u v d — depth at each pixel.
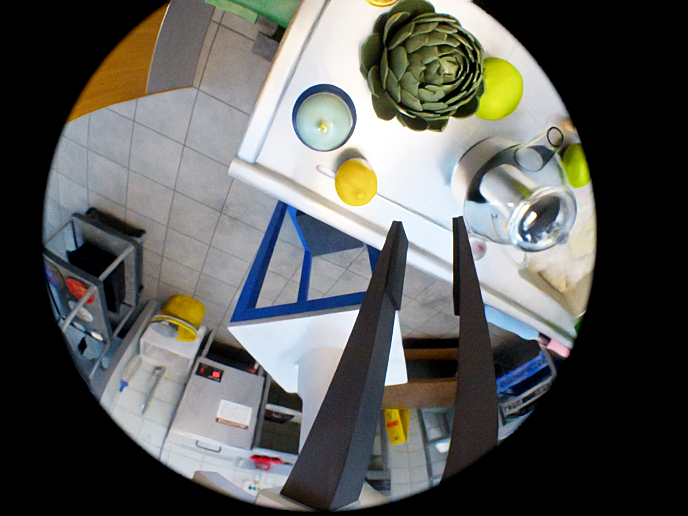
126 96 0.655
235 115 1.113
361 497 0.337
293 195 0.347
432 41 0.161
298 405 2.516
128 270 1.541
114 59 0.514
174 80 0.867
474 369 0.052
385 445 2.129
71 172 1.308
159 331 1.795
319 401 0.486
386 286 0.080
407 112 0.219
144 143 1.202
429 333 2.061
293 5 0.402
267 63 0.980
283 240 1.537
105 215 1.494
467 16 0.224
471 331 0.058
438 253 0.423
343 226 0.374
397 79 0.195
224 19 0.878
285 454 1.687
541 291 0.474
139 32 0.542
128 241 1.372
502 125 0.292
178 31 0.719
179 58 0.820
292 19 0.228
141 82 0.690
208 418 1.629
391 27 0.204
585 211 0.430
